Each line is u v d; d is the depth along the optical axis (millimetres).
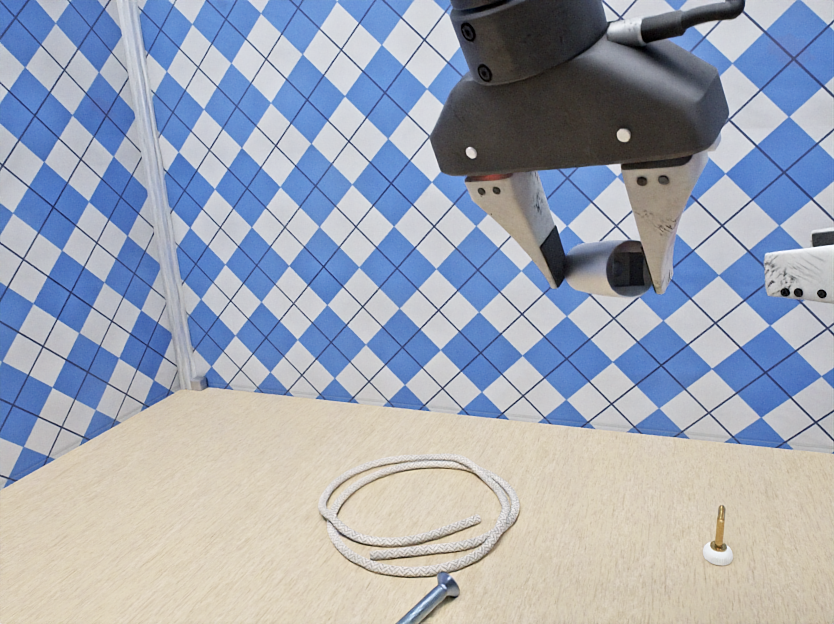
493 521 628
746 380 721
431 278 829
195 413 926
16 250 749
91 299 852
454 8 265
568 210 742
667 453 734
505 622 498
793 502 625
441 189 791
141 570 586
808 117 631
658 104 247
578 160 283
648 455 732
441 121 315
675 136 252
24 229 757
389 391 900
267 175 876
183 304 990
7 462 749
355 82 793
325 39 792
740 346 714
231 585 559
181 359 1008
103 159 860
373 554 578
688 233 701
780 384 709
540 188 345
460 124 306
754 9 622
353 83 795
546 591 529
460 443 789
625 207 718
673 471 696
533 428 816
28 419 773
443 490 688
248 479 735
